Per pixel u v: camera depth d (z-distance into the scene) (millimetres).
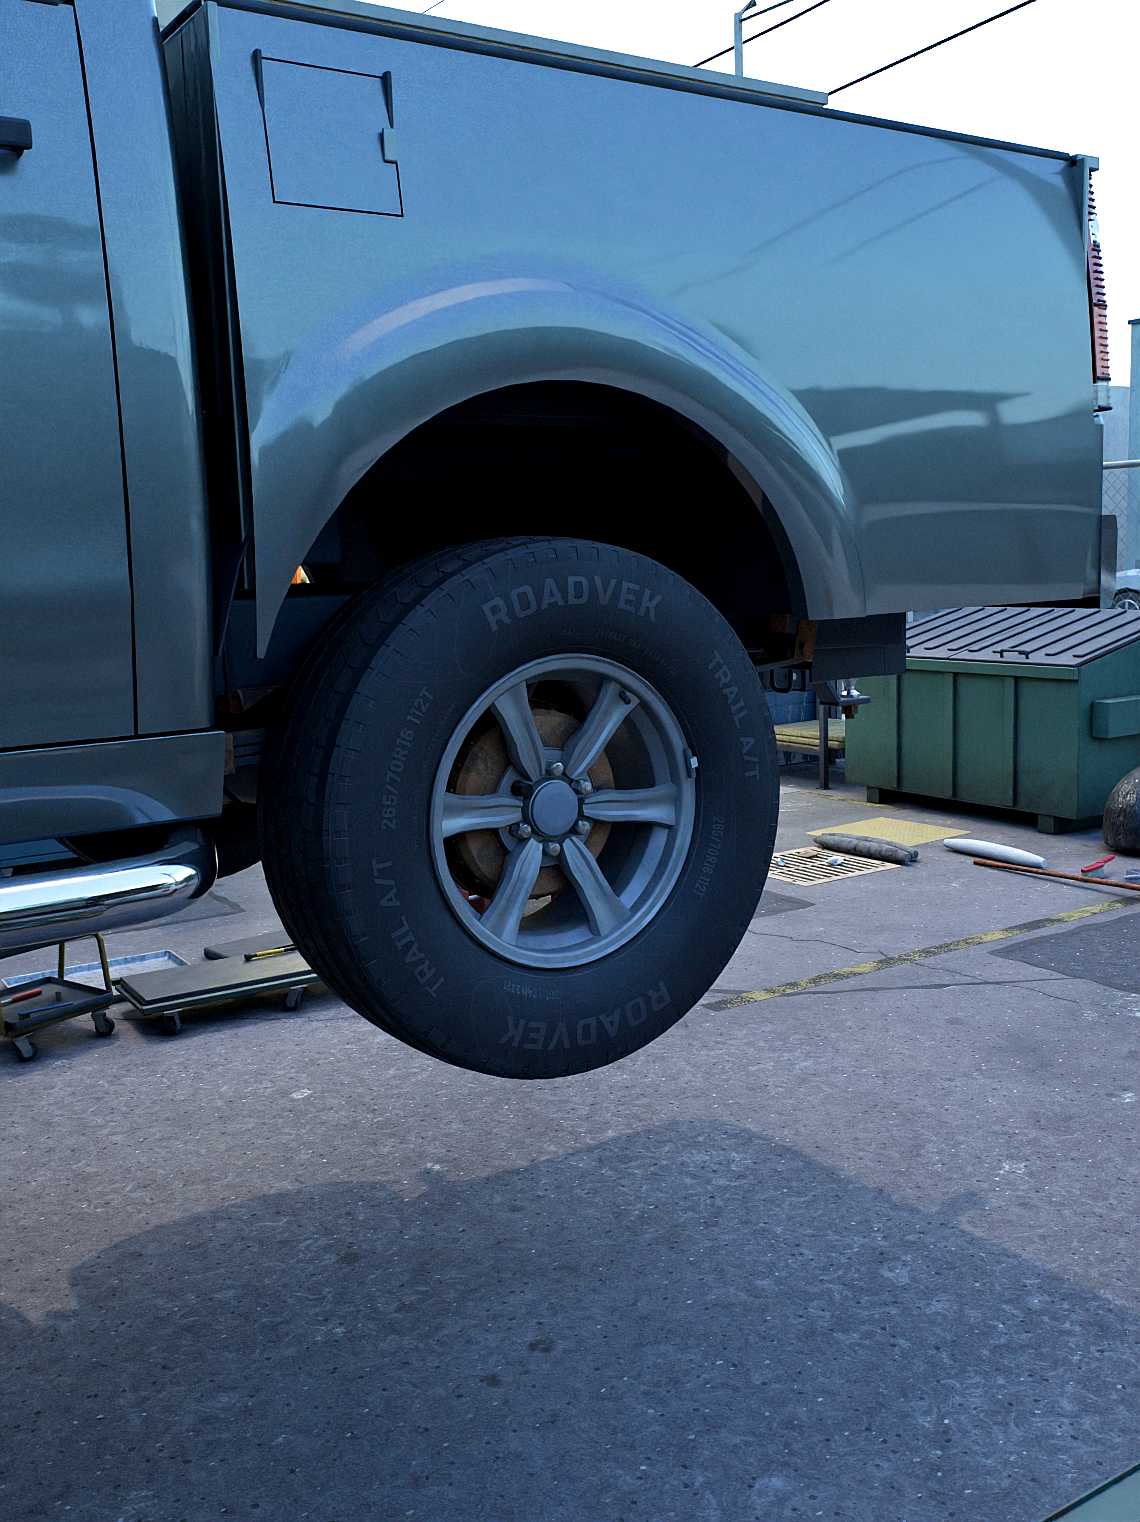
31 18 1552
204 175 1712
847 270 2191
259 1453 2456
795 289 2134
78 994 4717
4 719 1588
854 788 8832
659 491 2415
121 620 1631
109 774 1676
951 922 5690
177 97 1757
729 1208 3302
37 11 1556
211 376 1762
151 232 1614
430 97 1814
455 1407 2569
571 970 2038
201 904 6394
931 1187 3376
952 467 2332
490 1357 2724
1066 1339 2723
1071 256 2480
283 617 2114
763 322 2101
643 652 2030
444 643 1840
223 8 1676
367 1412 2563
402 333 1751
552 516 2874
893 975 5023
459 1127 3818
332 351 1726
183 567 1662
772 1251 3096
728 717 2112
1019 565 2461
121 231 1596
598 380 1922
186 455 1648
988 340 2363
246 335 1675
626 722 2128
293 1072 4267
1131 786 6747
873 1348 2713
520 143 1883
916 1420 2488
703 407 2013
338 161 1739
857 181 2213
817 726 9289
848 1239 3138
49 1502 2348
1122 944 5311
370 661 1813
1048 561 2500
